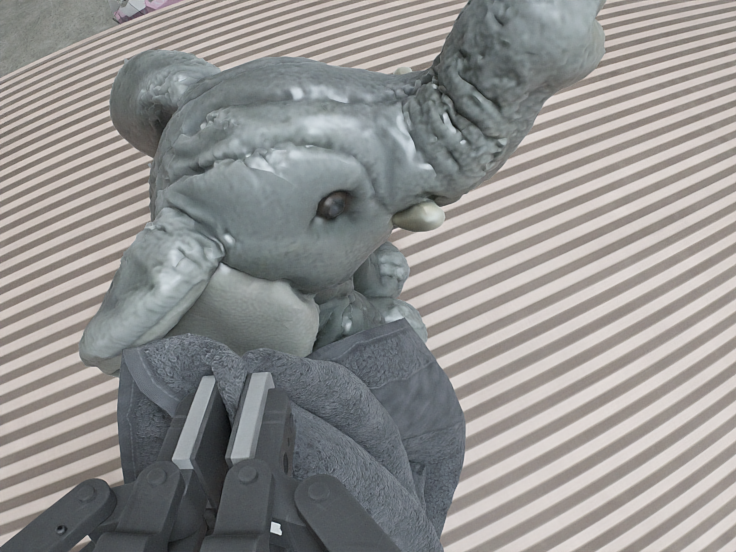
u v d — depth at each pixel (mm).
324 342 258
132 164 424
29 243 393
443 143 160
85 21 1659
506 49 129
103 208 405
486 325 350
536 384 330
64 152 436
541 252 373
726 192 393
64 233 396
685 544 278
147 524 106
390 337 252
